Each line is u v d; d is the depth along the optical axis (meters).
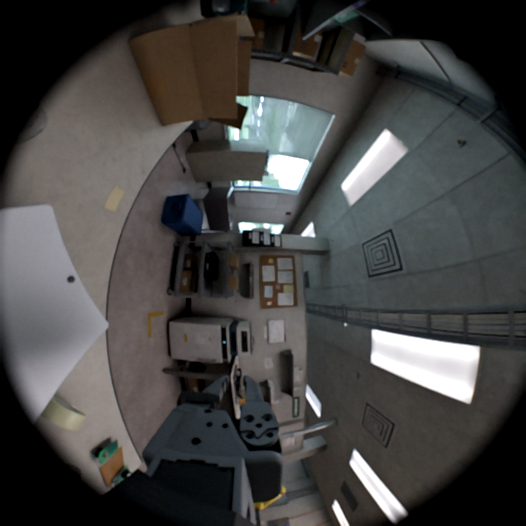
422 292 0.722
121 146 0.094
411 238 0.834
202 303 1.848
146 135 0.133
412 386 0.560
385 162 0.926
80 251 0.074
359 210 1.524
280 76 0.634
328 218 2.359
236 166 1.689
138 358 0.676
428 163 0.489
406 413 0.470
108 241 0.122
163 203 1.134
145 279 0.947
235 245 2.078
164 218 1.139
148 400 0.582
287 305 2.054
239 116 0.239
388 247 1.109
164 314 1.211
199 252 1.896
